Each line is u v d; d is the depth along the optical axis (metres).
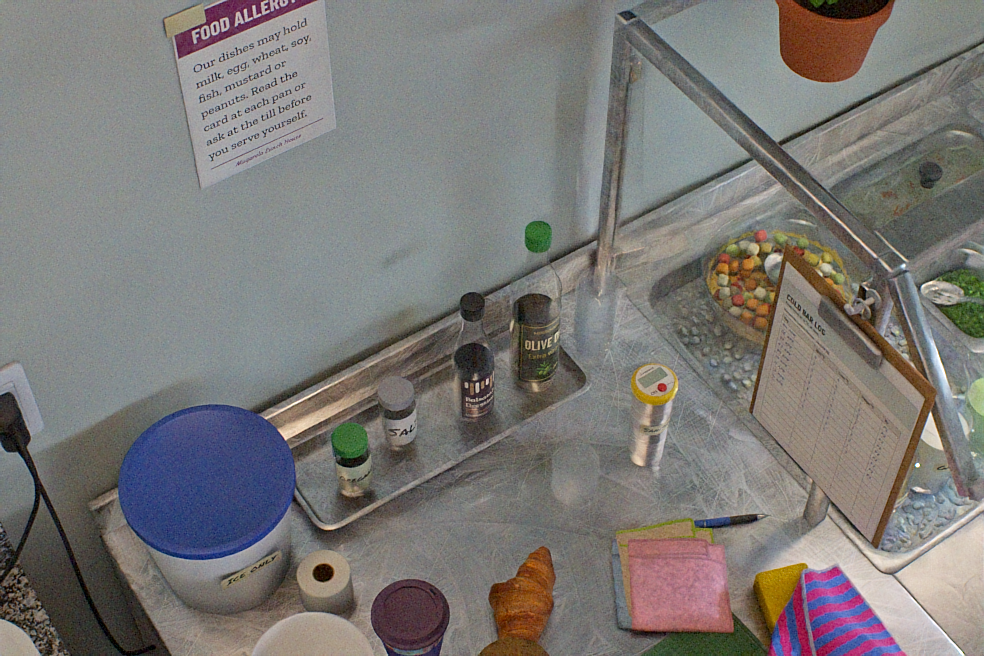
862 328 1.531
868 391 1.567
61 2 1.305
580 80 1.811
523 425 1.902
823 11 1.558
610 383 1.970
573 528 1.837
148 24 1.380
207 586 1.687
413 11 1.571
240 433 1.705
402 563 1.805
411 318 1.938
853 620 1.748
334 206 1.707
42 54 1.331
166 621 1.752
